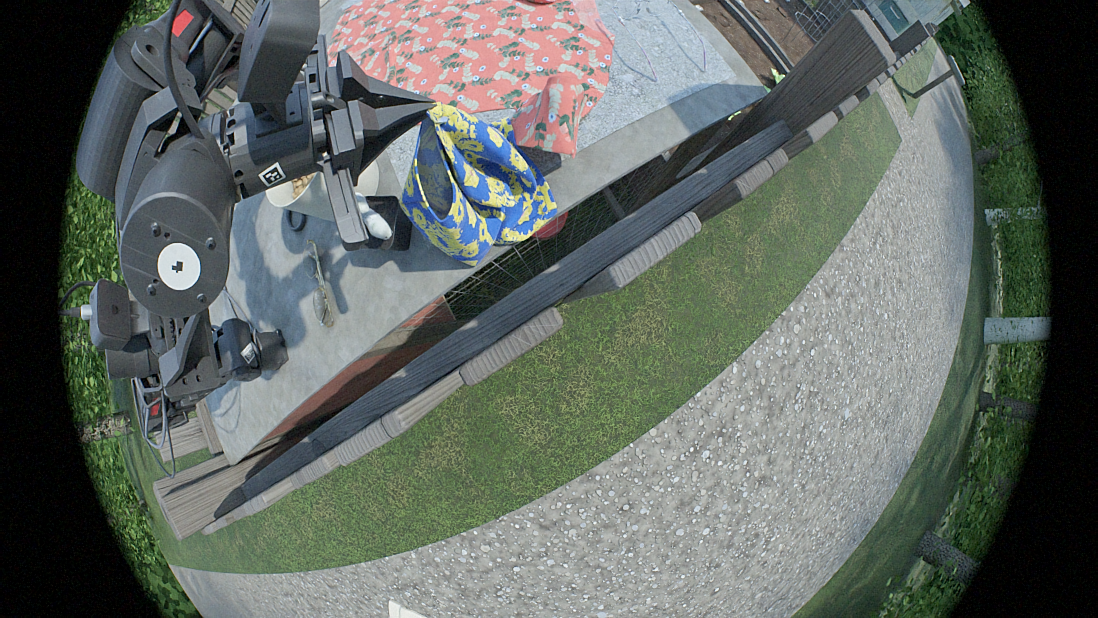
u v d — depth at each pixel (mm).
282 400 346
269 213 366
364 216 293
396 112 162
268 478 321
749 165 359
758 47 1057
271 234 364
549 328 194
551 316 194
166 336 85
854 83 202
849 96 207
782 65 1014
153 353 83
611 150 372
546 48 380
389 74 367
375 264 361
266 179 108
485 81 375
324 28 395
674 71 381
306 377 349
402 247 340
